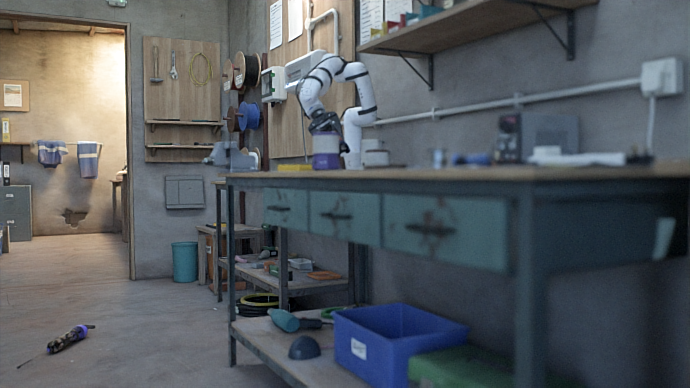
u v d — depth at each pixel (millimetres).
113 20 4360
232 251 2460
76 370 2409
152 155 4473
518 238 935
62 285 4293
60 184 7918
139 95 4467
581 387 1193
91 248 6480
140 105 4473
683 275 1407
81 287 4215
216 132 4724
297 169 1957
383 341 1590
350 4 2810
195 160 4648
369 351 1689
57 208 7906
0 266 5210
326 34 3054
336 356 1904
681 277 1412
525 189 919
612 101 1574
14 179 7646
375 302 2748
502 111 1958
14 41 7598
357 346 1759
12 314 3389
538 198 914
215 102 4713
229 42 4784
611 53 1572
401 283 2542
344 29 2872
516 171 895
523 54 1865
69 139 7955
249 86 4344
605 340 1612
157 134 4499
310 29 3196
